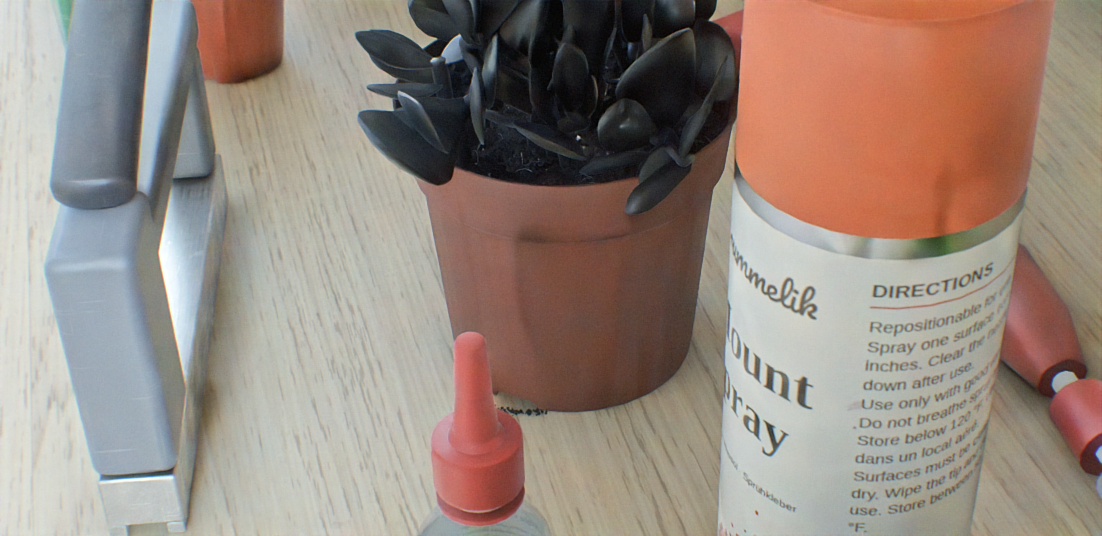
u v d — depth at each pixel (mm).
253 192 640
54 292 445
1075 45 714
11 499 511
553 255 493
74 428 536
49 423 538
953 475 389
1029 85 335
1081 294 578
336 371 555
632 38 511
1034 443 520
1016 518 494
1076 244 601
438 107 466
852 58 322
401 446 525
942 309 355
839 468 381
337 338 569
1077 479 507
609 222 483
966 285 354
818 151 337
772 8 331
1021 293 538
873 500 385
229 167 654
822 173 339
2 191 645
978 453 397
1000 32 320
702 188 498
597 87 476
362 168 651
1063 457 514
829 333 360
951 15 316
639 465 516
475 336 377
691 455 519
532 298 506
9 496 512
